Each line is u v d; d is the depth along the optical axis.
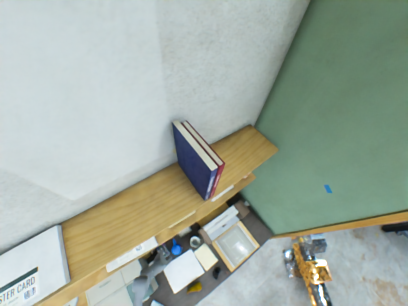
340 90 0.419
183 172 0.597
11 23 0.134
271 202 1.051
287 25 0.394
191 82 0.368
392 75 0.305
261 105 0.707
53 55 0.176
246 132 0.750
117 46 0.217
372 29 0.298
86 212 0.474
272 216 1.118
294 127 0.635
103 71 0.232
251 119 0.760
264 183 1.029
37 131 0.229
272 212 1.094
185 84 0.362
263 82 0.562
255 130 0.764
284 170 0.808
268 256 1.730
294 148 0.686
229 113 0.590
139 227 0.462
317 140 0.565
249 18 0.311
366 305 1.390
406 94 0.299
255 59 0.434
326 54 0.404
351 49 0.349
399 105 0.317
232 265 1.023
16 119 0.197
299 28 0.428
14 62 0.156
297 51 0.471
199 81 0.380
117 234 0.443
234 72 0.428
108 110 0.290
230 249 1.094
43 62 0.174
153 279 0.928
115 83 0.259
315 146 0.584
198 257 1.076
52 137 0.253
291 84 0.552
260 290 1.507
